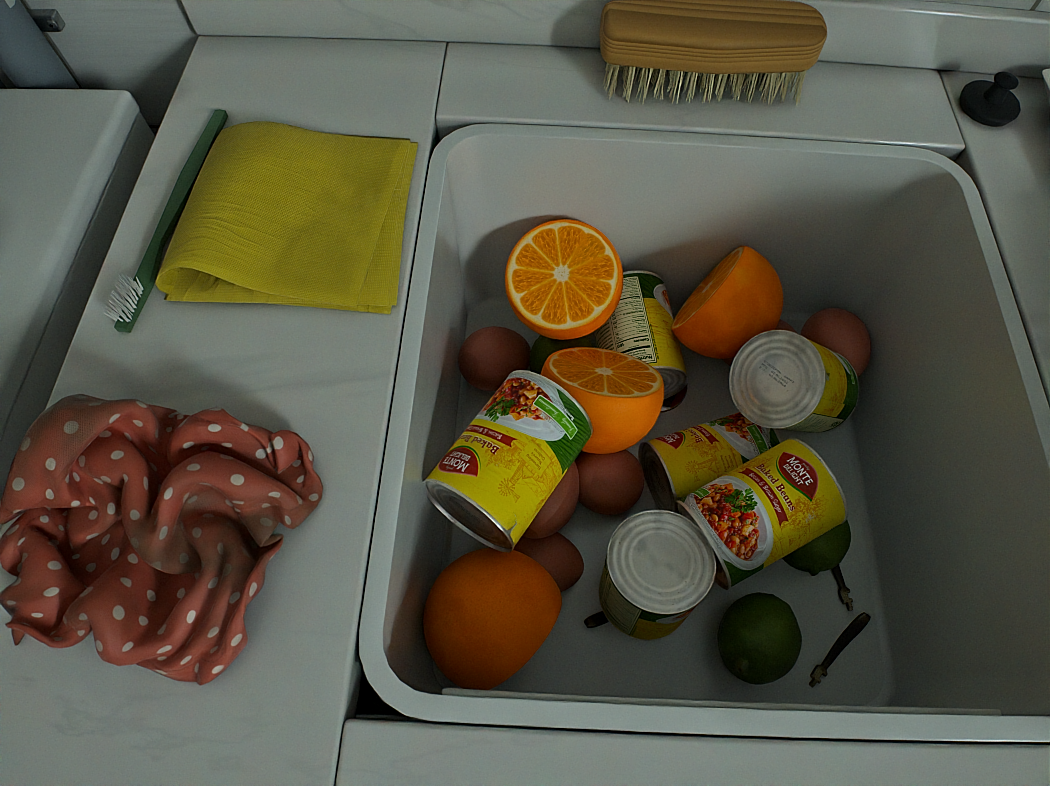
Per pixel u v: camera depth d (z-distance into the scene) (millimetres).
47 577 306
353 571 337
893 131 479
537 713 311
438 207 444
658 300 590
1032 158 471
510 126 477
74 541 323
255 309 404
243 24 504
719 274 555
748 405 510
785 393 492
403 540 372
